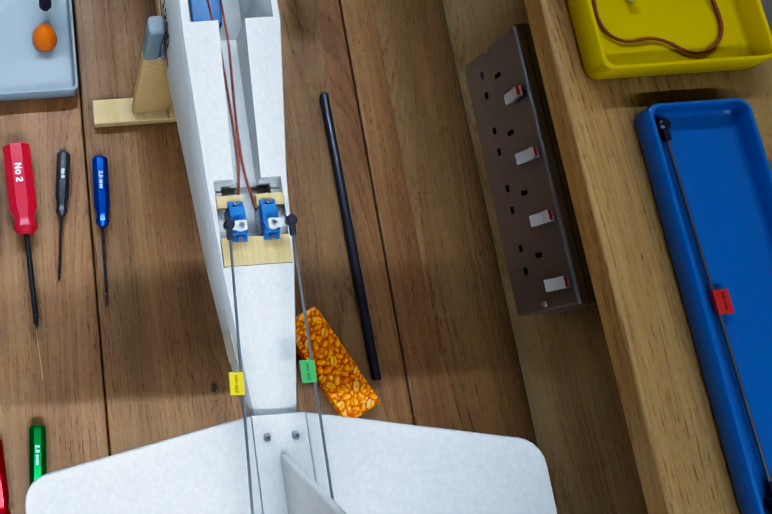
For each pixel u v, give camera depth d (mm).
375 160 780
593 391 627
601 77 470
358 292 738
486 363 730
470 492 487
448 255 756
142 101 748
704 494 417
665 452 422
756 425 423
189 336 736
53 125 790
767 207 447
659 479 421
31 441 699
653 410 428
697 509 415
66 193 758
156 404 721
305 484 440
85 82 802
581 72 478
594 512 637
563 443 671
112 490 488
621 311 442
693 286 432
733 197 455
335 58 808
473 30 766
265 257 523
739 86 476
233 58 577
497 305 744
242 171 555
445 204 769
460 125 790
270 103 543
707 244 448
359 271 742
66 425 716
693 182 457
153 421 717
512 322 735
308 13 821
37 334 737
